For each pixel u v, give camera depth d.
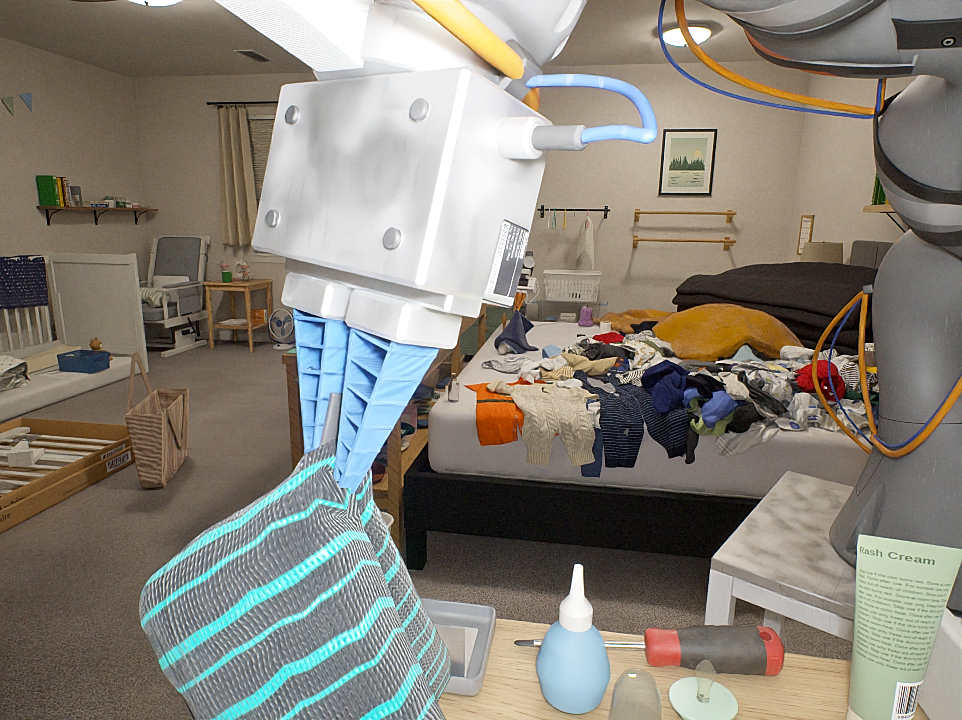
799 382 2.063
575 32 4.103
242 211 5.626
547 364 2.449
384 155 0.175
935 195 0.532
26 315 4.537
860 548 0.389
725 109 4.879
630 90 0.166
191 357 5.307
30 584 2.046
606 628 1.865
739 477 1.963
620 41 4.296
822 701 0.442
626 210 5.170
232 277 5.911
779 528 0.855
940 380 0.699
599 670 0.416
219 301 5.989
